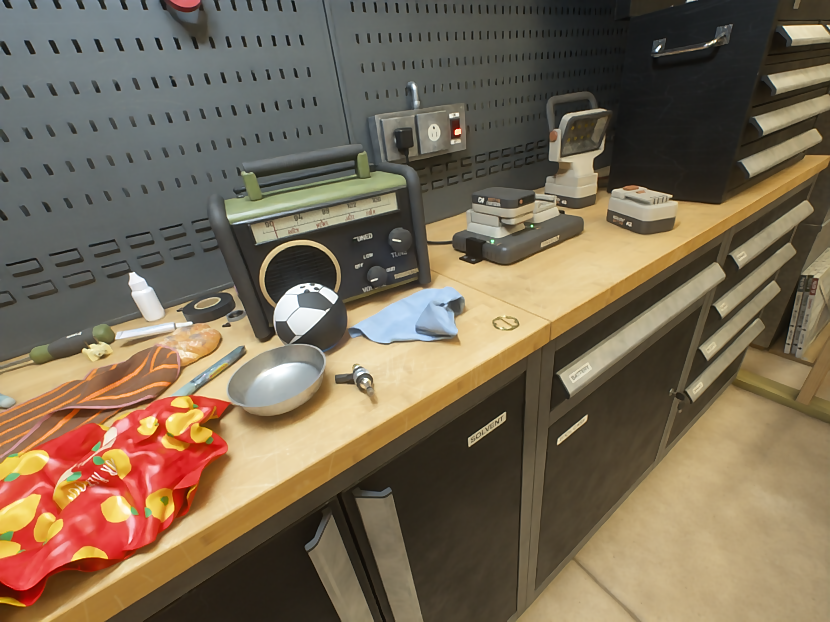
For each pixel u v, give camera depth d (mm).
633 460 1038
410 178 541
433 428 443
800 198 1110
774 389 1482
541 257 687
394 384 417
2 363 580
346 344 504
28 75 498
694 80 778
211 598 338
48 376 527
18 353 590
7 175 518
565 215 785
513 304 545
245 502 308
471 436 499
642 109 876
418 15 772
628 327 664
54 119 526
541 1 939
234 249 465
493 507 617
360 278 570
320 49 689
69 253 580
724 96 749
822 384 1521
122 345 583
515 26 920
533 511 725
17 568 254
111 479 300
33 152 525
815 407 1382
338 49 707
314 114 722
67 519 270
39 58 499
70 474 296
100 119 553
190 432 330
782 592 944
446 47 833
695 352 1017
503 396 512
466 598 685
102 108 550
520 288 587
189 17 570
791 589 947
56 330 608
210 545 302
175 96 593
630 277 586
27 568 247
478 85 917
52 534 260
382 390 411
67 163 604
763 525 1086
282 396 405
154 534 279
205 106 620
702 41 745
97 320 635
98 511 283
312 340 460
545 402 591
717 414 1454
